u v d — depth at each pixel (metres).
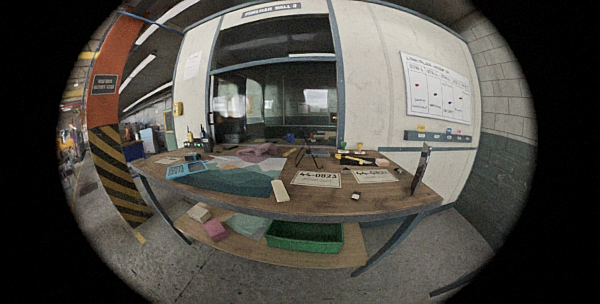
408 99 0.648
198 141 0.869
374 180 0.377
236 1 0.630
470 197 0.538
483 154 0.486
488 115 0.389
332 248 0.487
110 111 0.383
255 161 0.570
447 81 0.529
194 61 0.774
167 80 2.589
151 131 2.866
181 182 0.330
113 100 0.388
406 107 0.668
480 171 0.496
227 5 0.664
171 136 3.032
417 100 0.636
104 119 0.326
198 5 0.483
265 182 0.389
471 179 0.609
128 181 0.584
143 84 2.086
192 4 0.420
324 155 0.650
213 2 0.529
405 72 0.601
